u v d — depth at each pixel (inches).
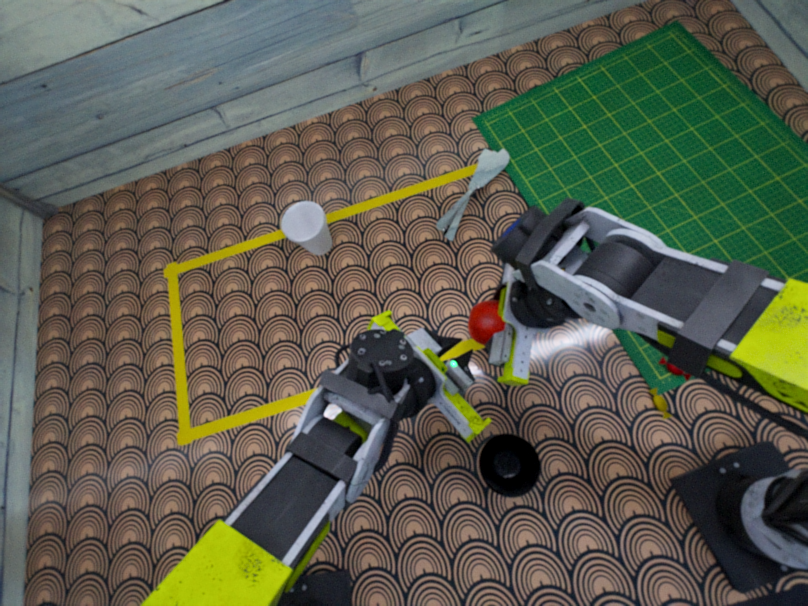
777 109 29.60
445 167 32.54
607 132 31.09
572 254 16.38
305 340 29.77
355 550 24.91
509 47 35.19
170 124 33.33
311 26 29.35
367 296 30.09
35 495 29.31
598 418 25.08
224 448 28.20
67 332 33.31
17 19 24.56
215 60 29.72
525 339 19.48
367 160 33.96
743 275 11.60
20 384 31.22
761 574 21.03
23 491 29.14
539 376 26.40
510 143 32.15
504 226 30.12
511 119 32.85
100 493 28.59
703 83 31.11
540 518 23.90
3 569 26.59
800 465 22.72
